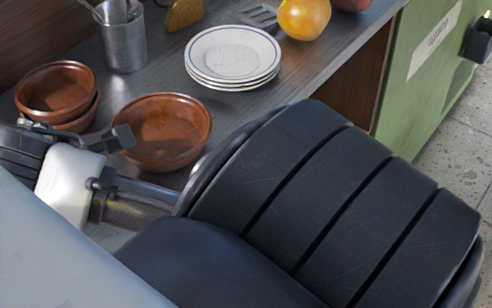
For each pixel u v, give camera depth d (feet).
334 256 0.586
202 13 3.376
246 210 0.614
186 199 0.663
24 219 0.421
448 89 6.487
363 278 0.576
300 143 0.645
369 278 0.579
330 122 0.689
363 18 3.441
